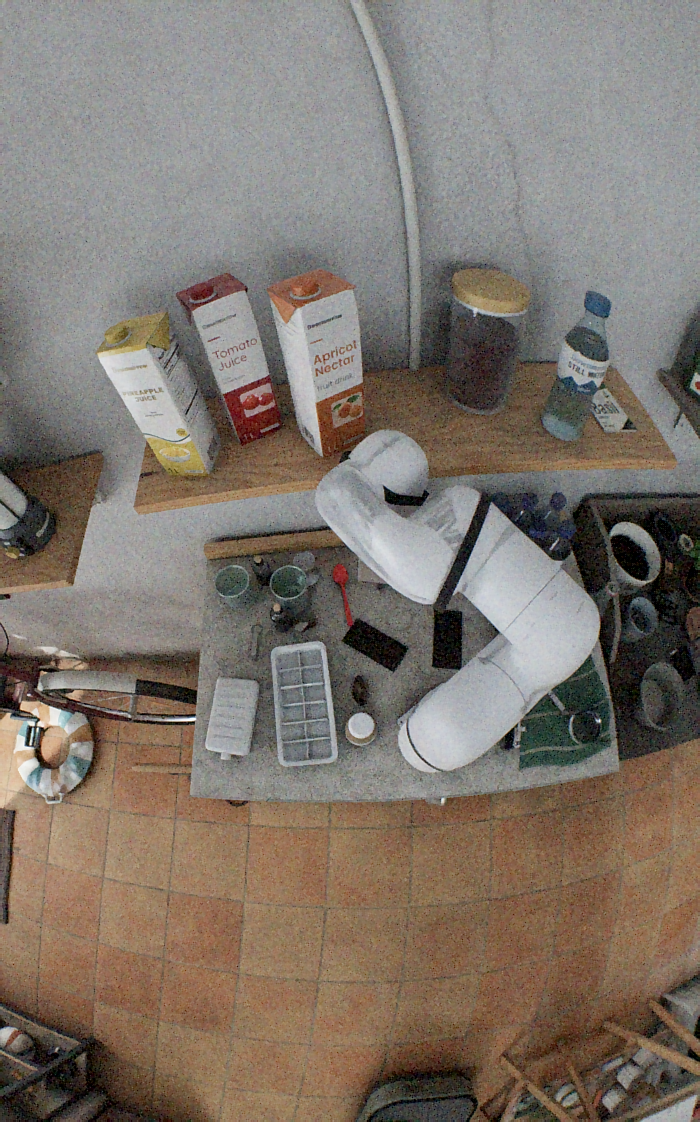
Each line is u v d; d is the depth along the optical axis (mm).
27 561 716
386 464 359
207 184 351
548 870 1040
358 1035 986
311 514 935
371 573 482
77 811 1801
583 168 168
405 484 361
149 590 1362
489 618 314
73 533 705
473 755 325
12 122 255
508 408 460
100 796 1801
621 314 335
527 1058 593
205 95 242
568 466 406
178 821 1643
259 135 286
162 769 1210
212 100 248
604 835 988
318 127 265
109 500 949
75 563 690
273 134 283
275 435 570
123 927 1487
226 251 434
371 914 1232
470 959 999
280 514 949
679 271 194
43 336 561
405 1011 980
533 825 1149
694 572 556
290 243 414
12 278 466
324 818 1465
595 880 920
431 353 522
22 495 654
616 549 689
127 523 1027
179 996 1275
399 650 809
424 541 315
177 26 149
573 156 161
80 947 1486
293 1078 946
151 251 439
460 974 983
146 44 174
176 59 196
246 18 134
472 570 307
